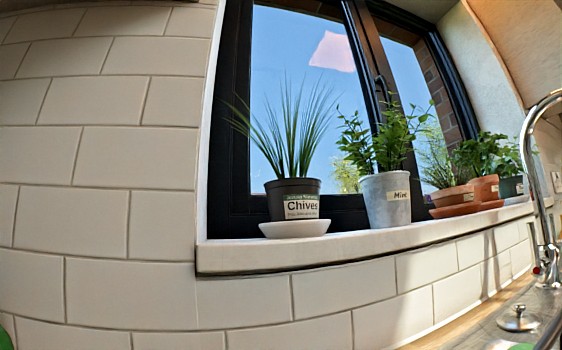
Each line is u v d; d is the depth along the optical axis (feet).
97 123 0.719
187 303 0.650
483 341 0.625
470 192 1.393
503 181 1.953
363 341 0.769
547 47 1.781
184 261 0.690
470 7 2.805
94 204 0.644
